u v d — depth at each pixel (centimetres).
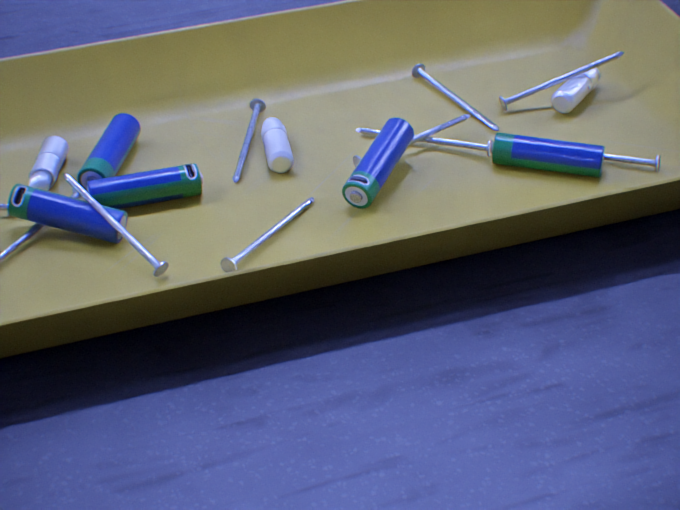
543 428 60.8
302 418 61.3
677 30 79.5
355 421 61.2
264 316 66.4
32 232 70.0
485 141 76.7
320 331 65.6
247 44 80.0
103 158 73.0
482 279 68.4
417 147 76.3
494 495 57.9
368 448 60.0
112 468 59.2
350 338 65.2
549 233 69.4
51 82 77.3
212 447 60.0
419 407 61.8
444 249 67.3
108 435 60.6
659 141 76.6
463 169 74.7
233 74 79.8
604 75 81.7
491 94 80.2
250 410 61.7
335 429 60.8
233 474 58.9
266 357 64.3
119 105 78.3
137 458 59.6
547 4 84.4
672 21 80.0
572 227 69.6
